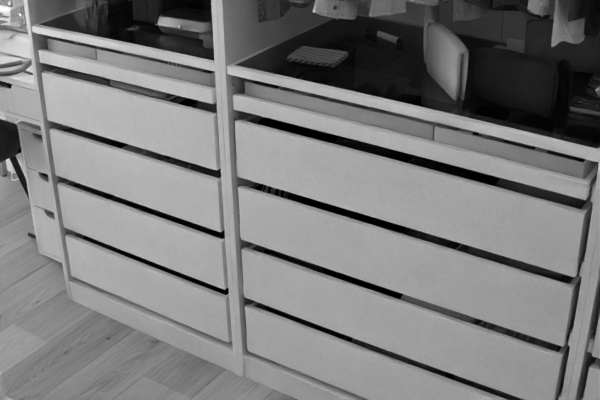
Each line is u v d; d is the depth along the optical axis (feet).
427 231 7.155
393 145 7.007
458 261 7.103
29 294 10.481
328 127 7.287
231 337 9.093
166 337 9.623
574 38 6.390
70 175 9.432
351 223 7.556
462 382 7.753
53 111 9.170
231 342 9.220
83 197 9.454
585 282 6.517
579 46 7.347
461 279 7.157
